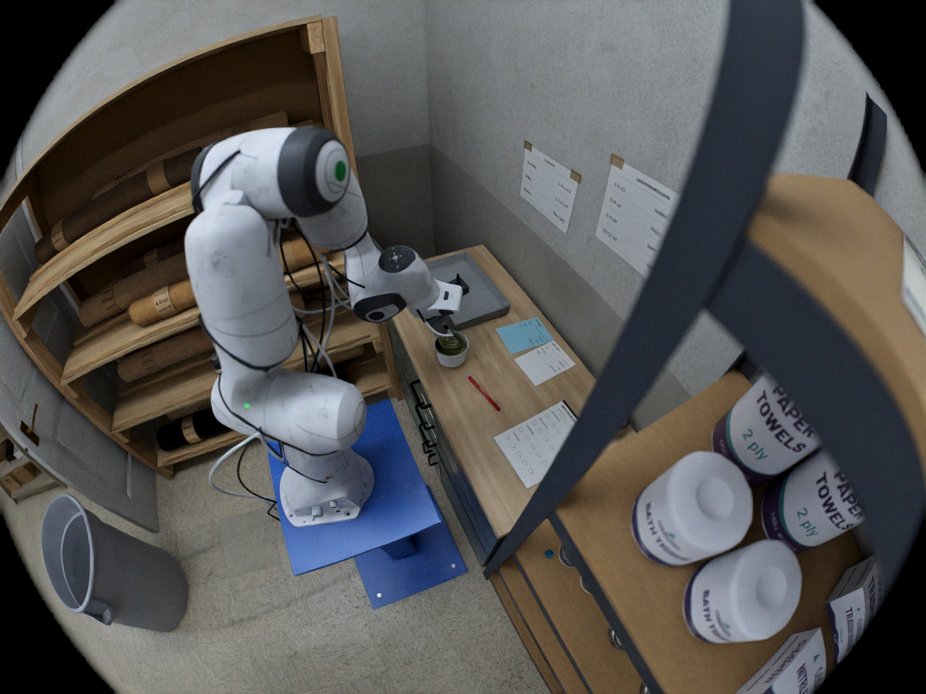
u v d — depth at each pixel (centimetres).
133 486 131.3
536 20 65.5
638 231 68.0
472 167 127.9
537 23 65.8
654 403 80.0
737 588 23.3
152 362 131.1
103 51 50.7
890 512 5.8
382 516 70.7
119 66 63.5
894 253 11.8
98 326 105.5
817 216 11.7
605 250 80.0
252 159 30.9
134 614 79.5
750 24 6.4
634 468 42.6
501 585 125.0
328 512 69.7
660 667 26.2
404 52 120.8
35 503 116.2
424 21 112.9
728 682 22.4
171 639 99.9
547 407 92.1
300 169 30.9
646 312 18.0
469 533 131.2
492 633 122.5
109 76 63.2
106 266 116.1
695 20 34.4
